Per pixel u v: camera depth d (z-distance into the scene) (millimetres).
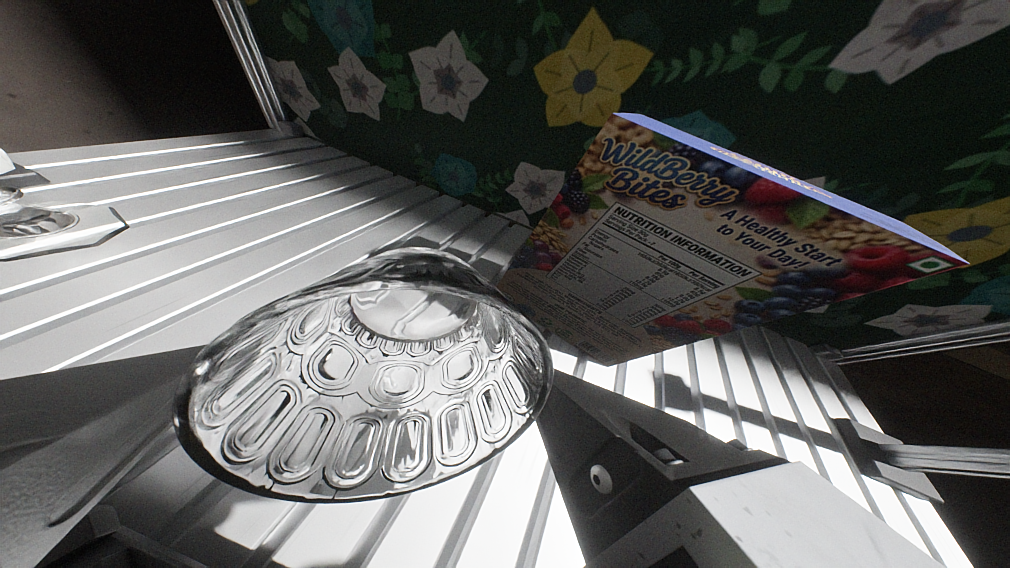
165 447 131
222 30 371
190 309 173
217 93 407
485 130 278
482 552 129
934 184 193
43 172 212
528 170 297
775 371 301
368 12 233
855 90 172
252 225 233
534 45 211
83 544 78
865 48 158
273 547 119
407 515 131
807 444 238
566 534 143
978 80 153
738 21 167
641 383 229
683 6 170
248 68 303
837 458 231
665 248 132
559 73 219
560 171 285
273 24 270
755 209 103
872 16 149
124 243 189
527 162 290
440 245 292
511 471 156
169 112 378
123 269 176
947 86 158
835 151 197
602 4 181
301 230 254
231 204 244
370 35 246
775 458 60
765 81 182
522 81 233
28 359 133
